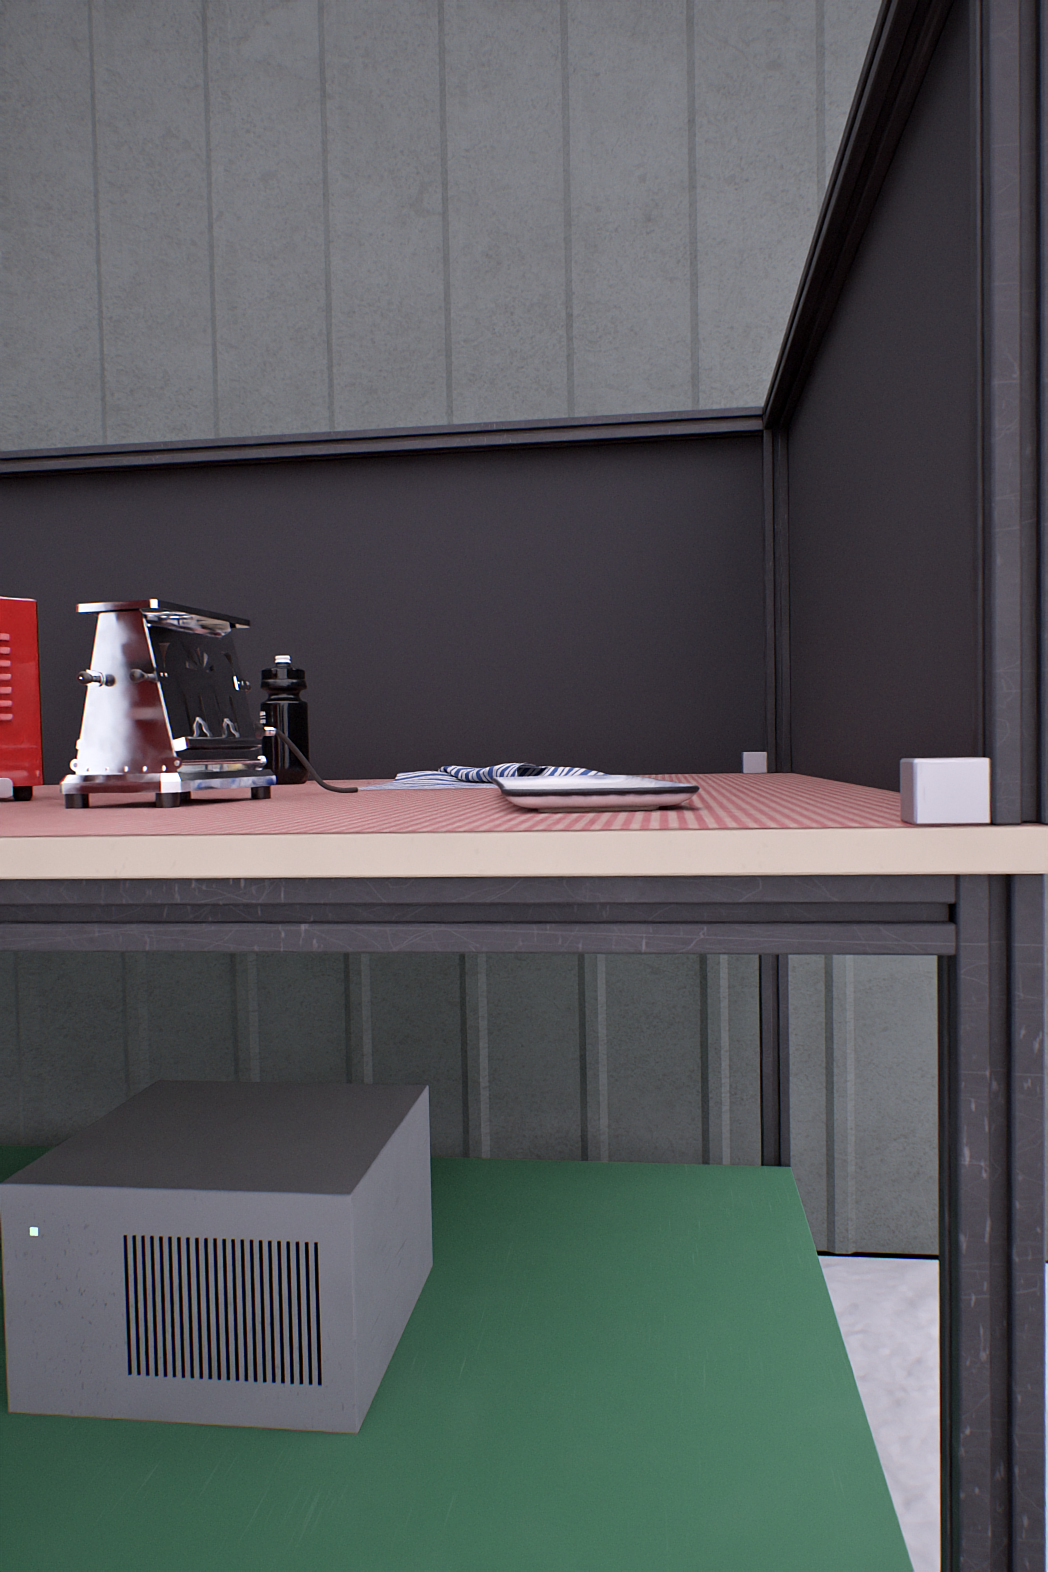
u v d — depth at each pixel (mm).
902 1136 1977
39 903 649
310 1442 1106
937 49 809
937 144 813
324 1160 1204
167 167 2063
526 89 1979
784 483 1779
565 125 1969
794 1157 2002
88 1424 1143
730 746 1847
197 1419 1139
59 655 1992
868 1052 1978
